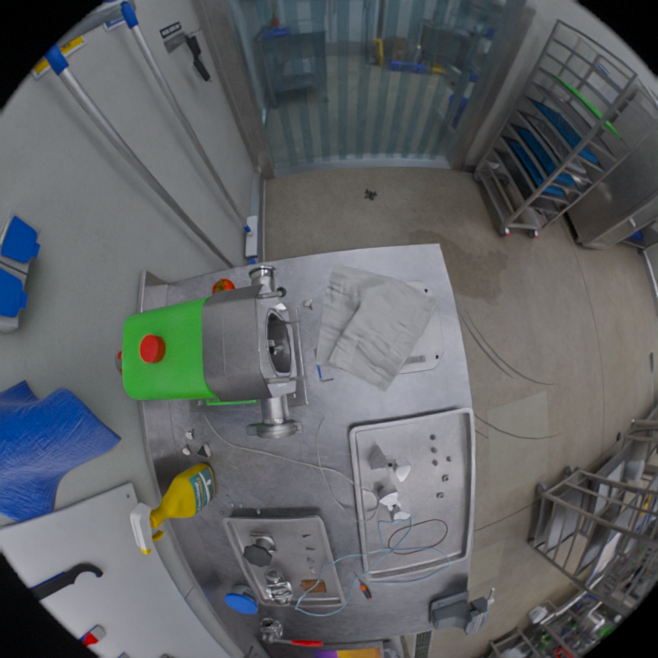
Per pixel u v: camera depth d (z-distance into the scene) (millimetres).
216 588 369
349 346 524
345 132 1783
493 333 1446
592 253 1596
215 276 564
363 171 1680
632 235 1422
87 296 294
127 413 371
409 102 1926
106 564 135
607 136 667
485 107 1005
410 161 1709
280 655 309
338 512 463
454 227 1588
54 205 174
